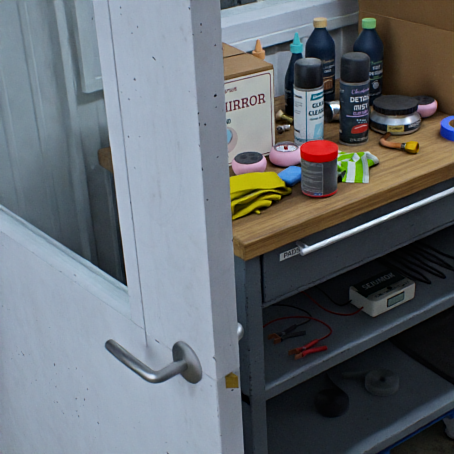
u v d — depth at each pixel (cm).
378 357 247.7
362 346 198.6
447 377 237.8
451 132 198.0
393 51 220.2
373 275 222.8
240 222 169.0
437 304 210.0
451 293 213.6
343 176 181.9
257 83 187.4
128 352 125.1
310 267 178.6
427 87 215.4
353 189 179.3
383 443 218.0
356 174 184.6
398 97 207.8
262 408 186.1
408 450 248.4
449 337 252.9
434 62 211.1
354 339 198.9
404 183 181.8
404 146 194.1
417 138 201.1
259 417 186.6
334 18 235.6
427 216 194.9
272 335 199.0
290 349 196.7
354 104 194.2
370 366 244.2
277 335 198.5
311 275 179.6
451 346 249.1
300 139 196.2
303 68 188.2
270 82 189.0
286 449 216.7
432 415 226.6
